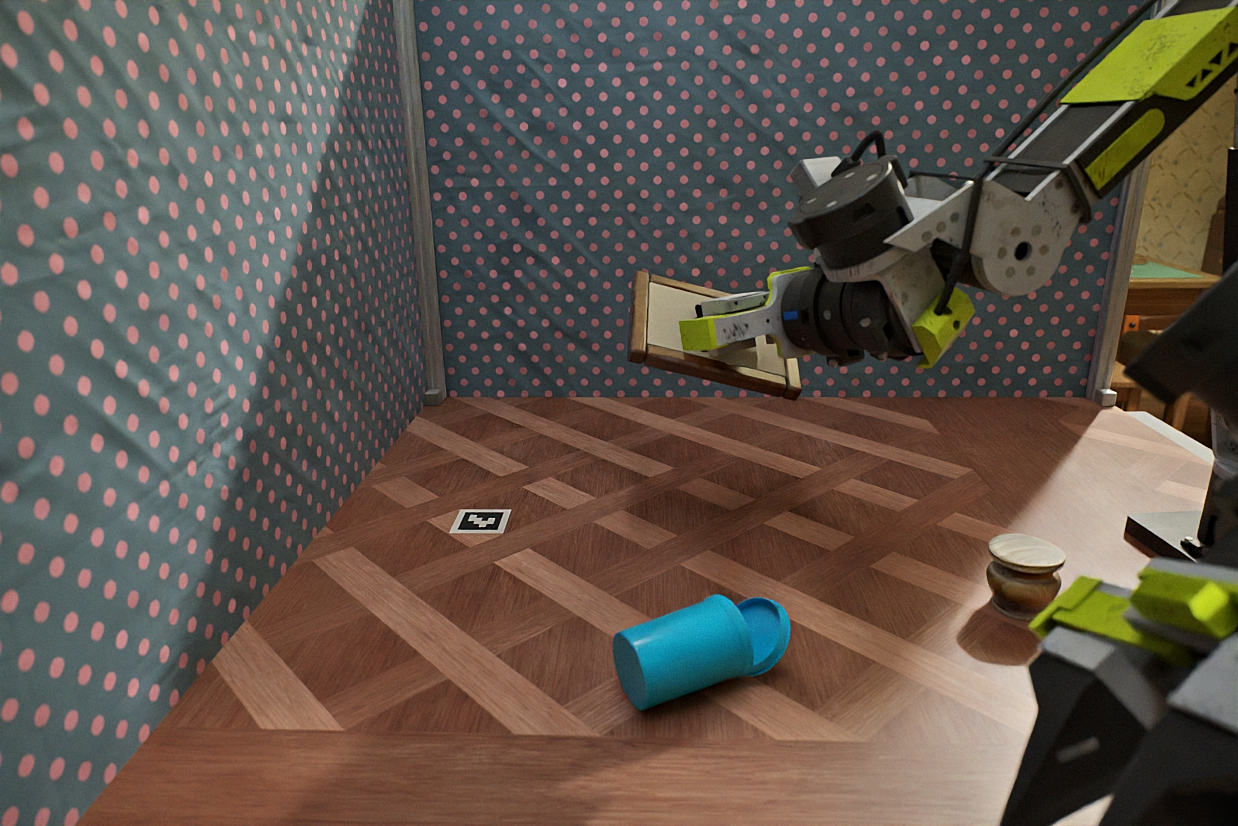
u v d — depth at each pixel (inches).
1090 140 19.56
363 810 17.47
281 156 26.70
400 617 24.41
